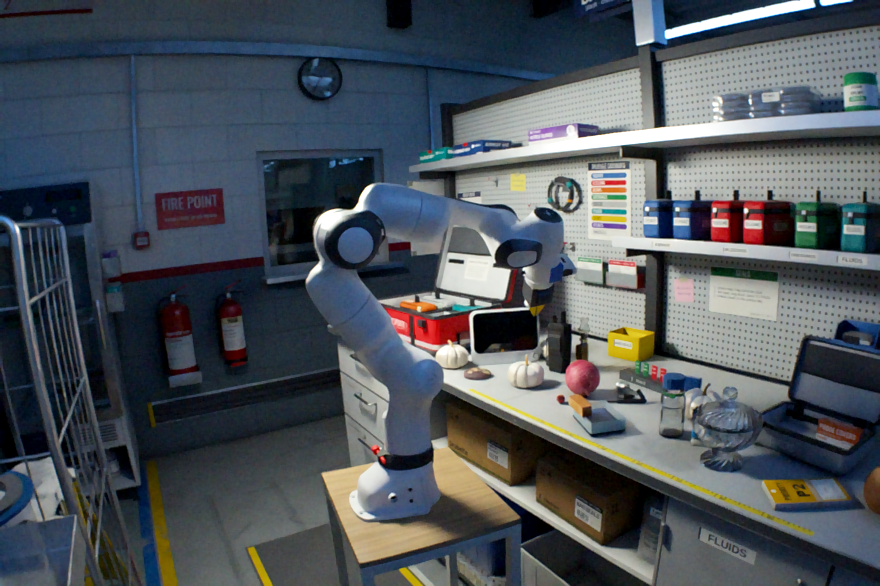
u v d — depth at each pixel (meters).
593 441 1.141
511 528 1.113
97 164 2.617
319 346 3.526
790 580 0.748
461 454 1.879
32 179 2.421
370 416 2.275
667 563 0.992
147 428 2.946
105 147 2.628
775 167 1.323
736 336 1.511
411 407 1.116
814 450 0.887
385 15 3.456
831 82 1.131
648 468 0.994
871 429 0.890
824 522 0.721
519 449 1.660
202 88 2.883
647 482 0.983
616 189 1.843
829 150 1.177
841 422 0.949
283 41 3.105
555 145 1.745
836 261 1.033
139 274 2.835
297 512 2.424
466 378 1.623
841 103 1.121
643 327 1.828
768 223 1.200
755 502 0.820
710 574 0.898
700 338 1.627
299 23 3.141
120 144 2.673
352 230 0.955
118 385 2.362
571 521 1.413
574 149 1.675
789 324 1.352
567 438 1.176
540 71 4.277
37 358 0.835
